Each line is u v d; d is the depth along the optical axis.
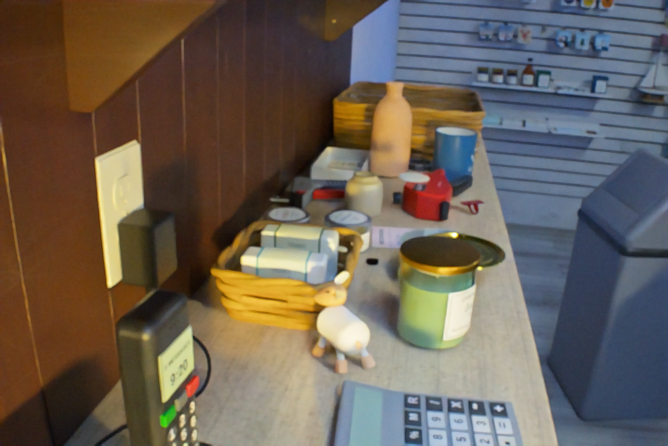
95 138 0.444
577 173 3.433
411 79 3.425
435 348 0.596
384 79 2.808
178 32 0.373
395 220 0.948
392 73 3.243
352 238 0.720
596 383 1.769
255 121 0.848
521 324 0.647
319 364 0.562
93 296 0.463
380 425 0.456
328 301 0.551
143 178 0.530
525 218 3.573
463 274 0.607
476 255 0.579
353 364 0.564
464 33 3.282
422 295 0.571
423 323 0.580
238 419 0.480
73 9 0.381
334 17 1.253
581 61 3.209
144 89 0.512
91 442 0.440
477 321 0.651
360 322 0.538
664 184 1.623
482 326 0.641
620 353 1.731
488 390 0.531
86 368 0.460
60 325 0.420
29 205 0.372
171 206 0.597
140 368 0.301
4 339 0.357
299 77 1.085
